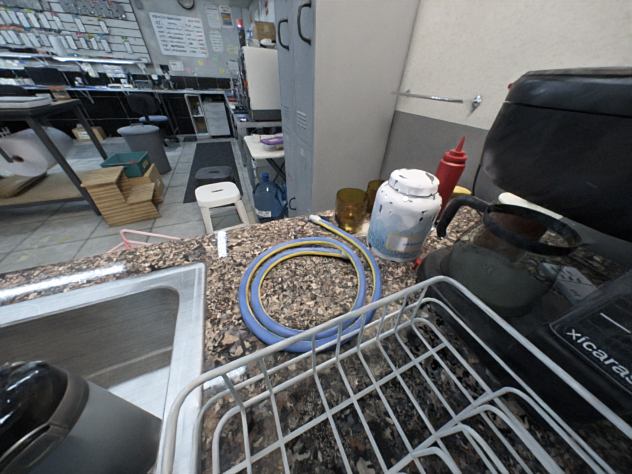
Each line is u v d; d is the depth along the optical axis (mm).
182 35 3710
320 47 685
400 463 183
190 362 254
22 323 290
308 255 420
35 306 304
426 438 212
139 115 4090
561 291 374
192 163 3158
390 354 275
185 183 2597
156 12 3454
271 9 2231
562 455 206
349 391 222
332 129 864
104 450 216
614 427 225
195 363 253
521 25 504
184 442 200
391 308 331
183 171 2900
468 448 207
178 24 3619
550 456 205
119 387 367
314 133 843
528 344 187
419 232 368
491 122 602
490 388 249
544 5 464
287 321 305
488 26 563
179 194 2362
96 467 212
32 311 298
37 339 310
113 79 3684
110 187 1676
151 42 3619
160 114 4205
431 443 195
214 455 180
